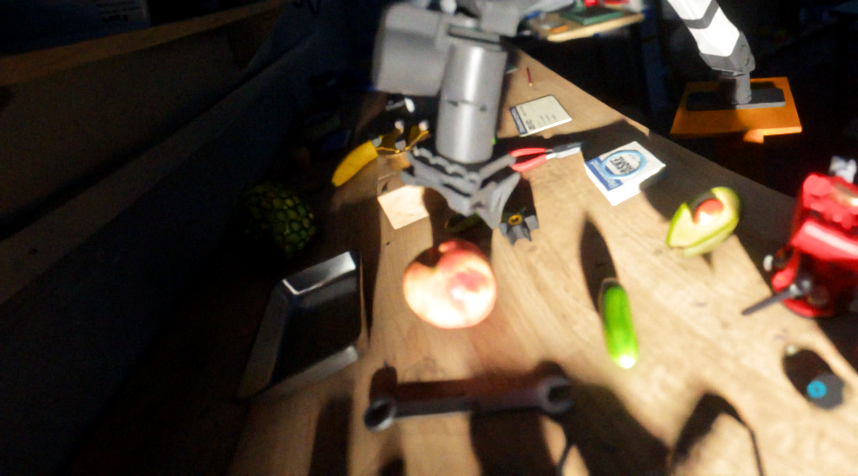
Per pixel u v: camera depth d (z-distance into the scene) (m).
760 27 3.915
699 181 0.467
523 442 0.109
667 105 2.556
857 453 0.139
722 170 0.495
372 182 0.314
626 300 0.251
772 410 0.177
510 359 0.173
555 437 0.122
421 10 0.196
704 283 0.302
